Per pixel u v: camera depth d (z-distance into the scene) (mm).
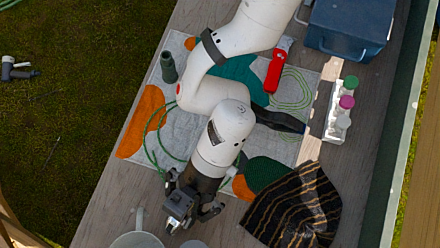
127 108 1901
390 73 1003
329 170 923
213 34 670
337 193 897
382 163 880
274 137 945
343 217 890
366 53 964
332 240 854
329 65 1008
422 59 881
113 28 2025
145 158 925
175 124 952
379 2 940
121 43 2009
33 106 1902
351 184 913
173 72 942
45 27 2036
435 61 799
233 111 666
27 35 2021
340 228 882
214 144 686
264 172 914
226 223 882
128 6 2083
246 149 935
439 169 643
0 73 1952
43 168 1799
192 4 1059
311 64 1008
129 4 2080
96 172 1803
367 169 925
